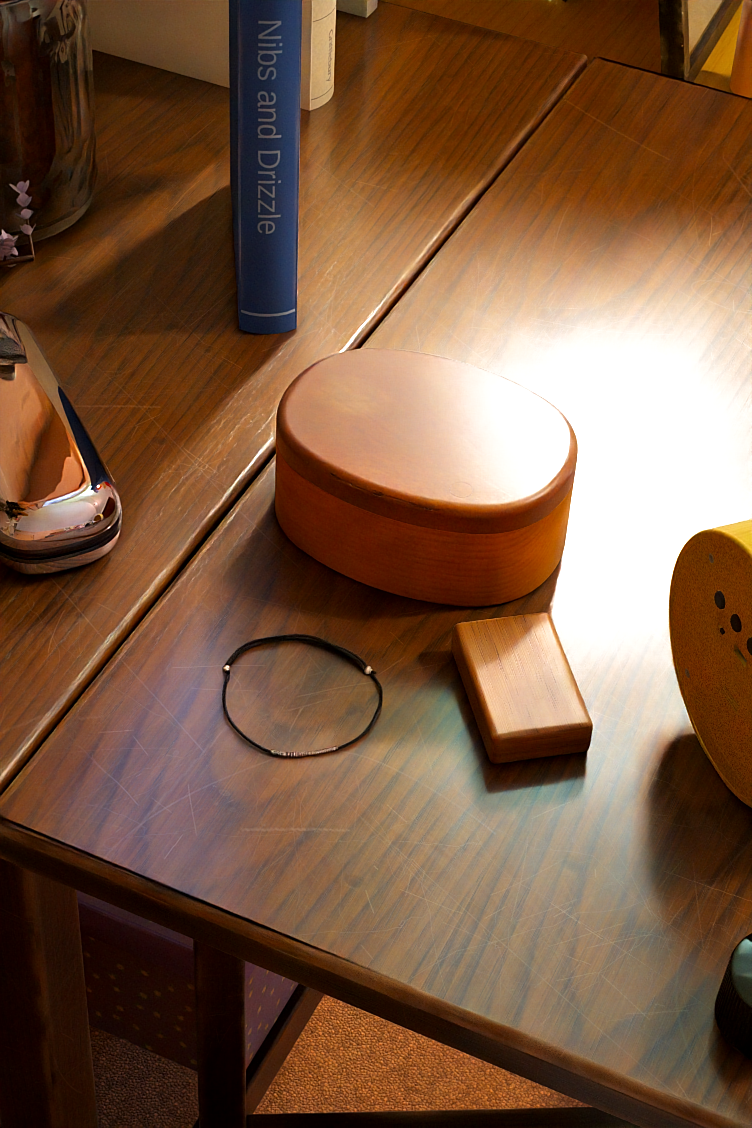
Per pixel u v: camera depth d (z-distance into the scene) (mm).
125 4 1190
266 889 780
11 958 961
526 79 1215
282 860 790
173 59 1199
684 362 1025
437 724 844
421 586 888
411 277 1071
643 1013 747
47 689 849
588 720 827
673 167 1153
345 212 1108
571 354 1026
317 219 1102
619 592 905
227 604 889
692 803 820
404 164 1144
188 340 1021
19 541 876
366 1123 1332
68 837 794
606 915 778
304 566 908
